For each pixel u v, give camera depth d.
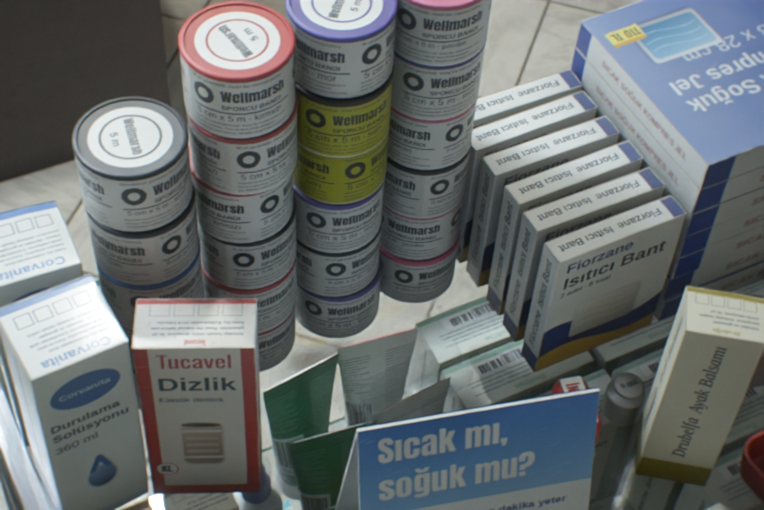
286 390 1.186
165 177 0.864
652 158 1.053
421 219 1.051
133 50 2.316
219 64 0.845
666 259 1.058
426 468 0.835
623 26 1.084
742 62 1.062
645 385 1.226
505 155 1.051
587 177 1.040
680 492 1.224
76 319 0.873
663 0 1.105
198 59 0.847
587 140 1.066
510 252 1.062
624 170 1.057
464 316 1.266
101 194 0.868
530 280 1.048
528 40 2.694
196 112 0.873
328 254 1.022
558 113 1.084
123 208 0.873
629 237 1.007
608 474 1.281
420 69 0.934
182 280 0.941
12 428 1.044
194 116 0.879
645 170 1.048
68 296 0.885
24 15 2.164
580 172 1.043
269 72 0.842
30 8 2.160
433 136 0.983
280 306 1.026
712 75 1.051
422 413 1.196
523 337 1.107
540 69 2.642
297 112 0.927
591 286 1.034
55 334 0.865
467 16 0.901
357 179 0.968
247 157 0.888
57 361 0.852
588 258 1.000
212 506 1.092
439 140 0.987
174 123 0.884
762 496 1.016
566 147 1.060
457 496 0.855
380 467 0.826
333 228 1.001
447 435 0.824
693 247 1.067
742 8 1.103
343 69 0.884
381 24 0.874
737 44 1.075
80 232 2.326
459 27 0.905
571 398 0.830
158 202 0.876
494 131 1.068
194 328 0.880
